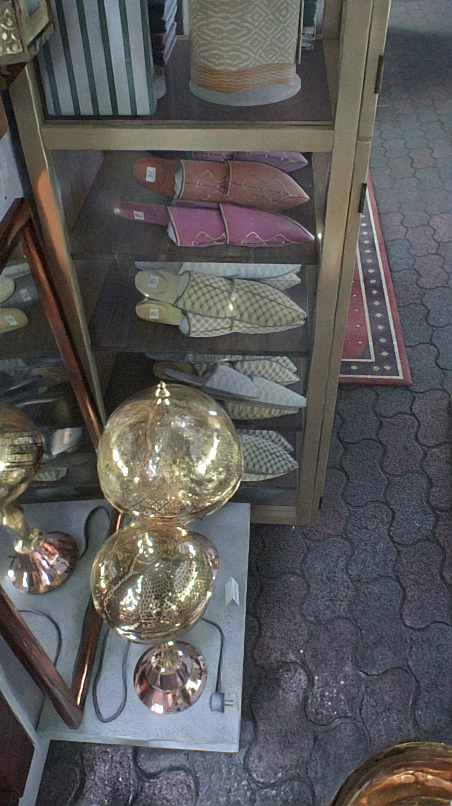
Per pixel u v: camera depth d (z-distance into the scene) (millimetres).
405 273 2500
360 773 955
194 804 1244
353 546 1645
